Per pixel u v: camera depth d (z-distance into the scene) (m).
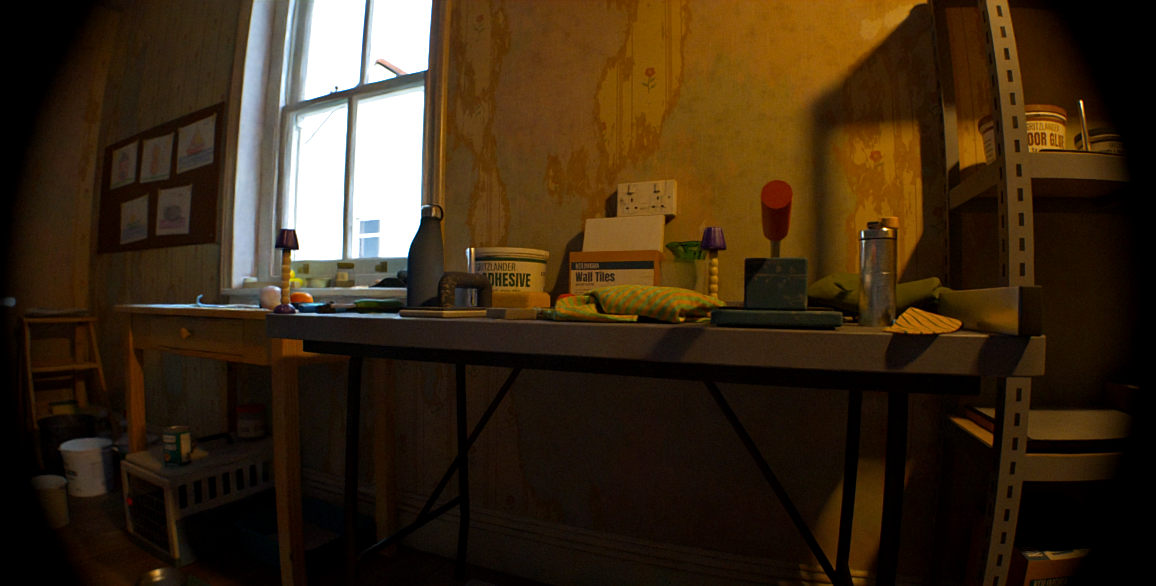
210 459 1.439
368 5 1.889
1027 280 0.679
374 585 1.320
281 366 1.158
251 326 1.215
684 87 1.243
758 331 0.586
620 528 1.305
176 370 2.090
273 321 0.904
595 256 1.176
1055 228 0.934
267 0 1.961
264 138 2.001
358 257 1.845
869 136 1.083
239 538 1.479
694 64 1.233
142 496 1.446
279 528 1.171
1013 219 0.686
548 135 1.386
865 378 0.592
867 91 1.082
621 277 1.151
